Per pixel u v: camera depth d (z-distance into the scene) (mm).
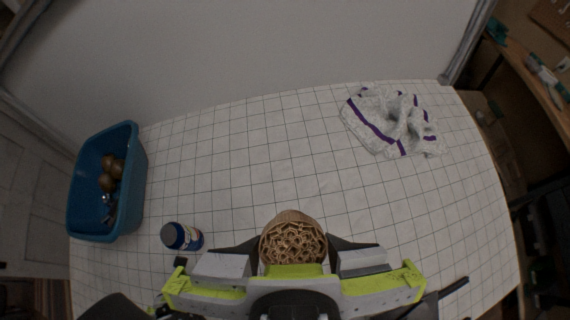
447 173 463
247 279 117
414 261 386
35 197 585
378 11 385
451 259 363
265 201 498
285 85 621
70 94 389
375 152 501
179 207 514
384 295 99
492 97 1104
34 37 166
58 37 214
